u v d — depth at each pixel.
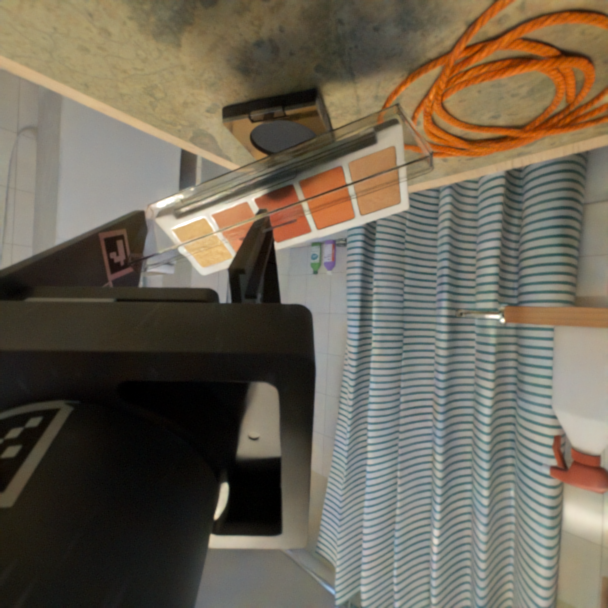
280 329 0.060
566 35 0.155
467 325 0.888
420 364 0.950
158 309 0.067
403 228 1.028
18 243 1.392
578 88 0.190
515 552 0.802
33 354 0.055
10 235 1.373
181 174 1.740
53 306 0.068
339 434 1.223
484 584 0.752
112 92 0.211
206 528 0.064
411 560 0.934
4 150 1.355
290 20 0.153
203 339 0.057
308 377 0.056
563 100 0.200
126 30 0.163
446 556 0.850
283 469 0.070
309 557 1.884
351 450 1.049
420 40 0.161
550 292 0.710
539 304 0.724
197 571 0.058
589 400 0.483
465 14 0.147
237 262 0.086
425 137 0.246
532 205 0.756
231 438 0.079
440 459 0.821
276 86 0.197
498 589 0.805
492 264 0.758
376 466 0.980
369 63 0.176
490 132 0.229
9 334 0.058
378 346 0.978
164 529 0.052
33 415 0.056
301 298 2.053
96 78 0.199
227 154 0.287
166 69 0.188
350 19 0.151
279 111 0.204
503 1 0.137
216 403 0.077
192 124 0.242
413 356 0.936
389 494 1.015
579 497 1.094
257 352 0.054
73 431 0.054
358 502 1.096
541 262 0.728
